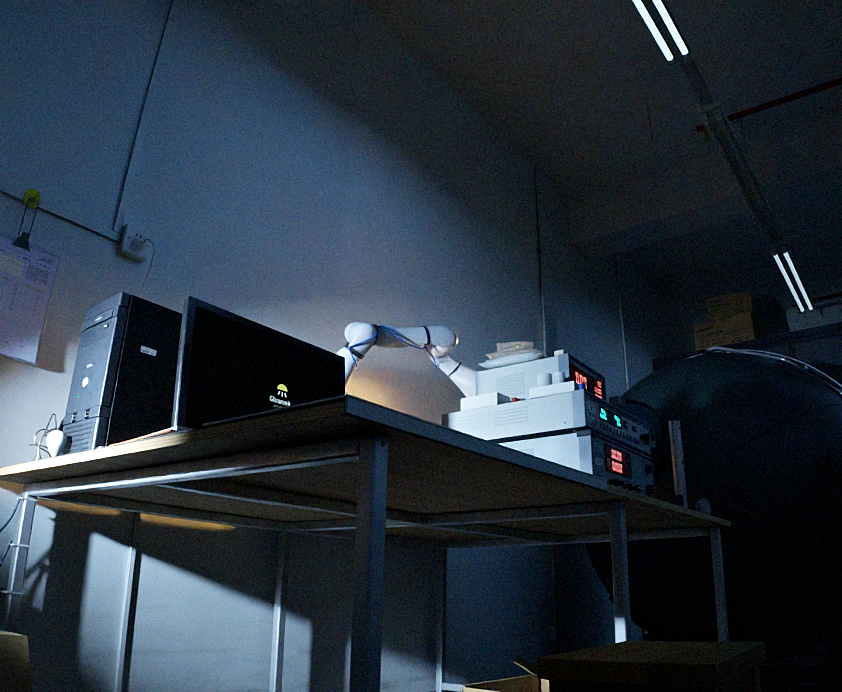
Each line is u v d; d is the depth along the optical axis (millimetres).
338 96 2928
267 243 2414
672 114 3964
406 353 2954
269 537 2153
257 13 2601
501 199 4021
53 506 1616
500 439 1709
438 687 2570
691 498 2669
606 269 5281
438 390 3093
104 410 1390
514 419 1685
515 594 3270
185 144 2192
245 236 2335
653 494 1843
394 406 2813
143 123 2052
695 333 5786
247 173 2399
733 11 3187
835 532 2529
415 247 3177
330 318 2606
